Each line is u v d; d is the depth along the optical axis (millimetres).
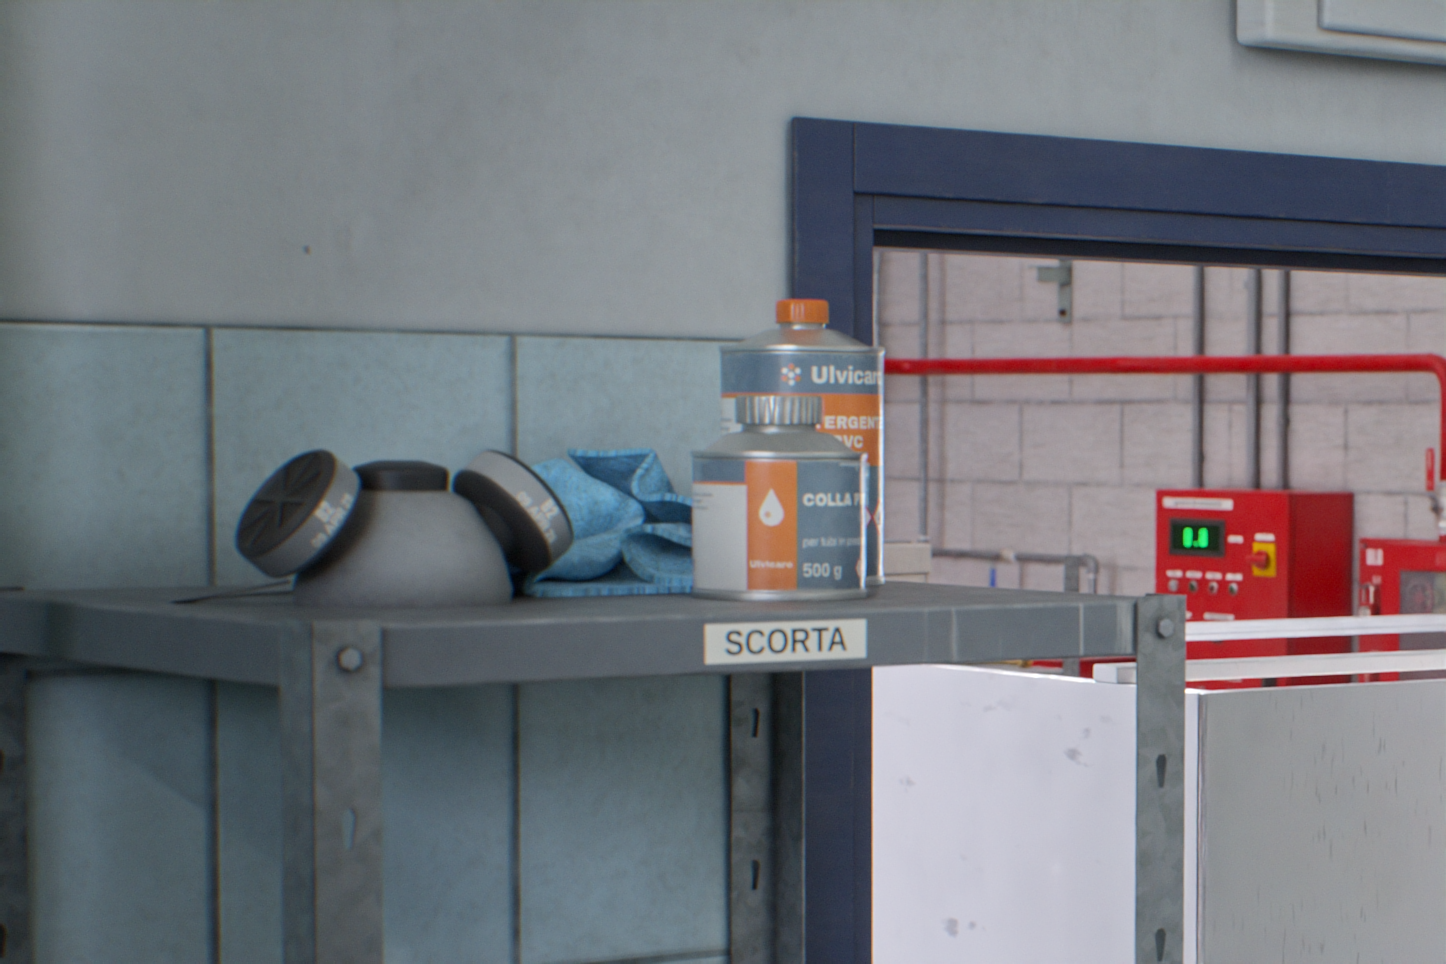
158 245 2131
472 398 2268
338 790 1761
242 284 2167
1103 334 8929
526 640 1828
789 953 2421
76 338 2098
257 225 2171
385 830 2246
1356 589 8295
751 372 2203
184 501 2147
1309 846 3352
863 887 2487
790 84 2414
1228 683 8329
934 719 3585
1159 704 2100
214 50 2147
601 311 2330
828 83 2434
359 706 1766
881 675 3660
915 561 6009
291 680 1766
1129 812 3354
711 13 2371
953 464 9402
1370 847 3394
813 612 1942
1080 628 2063
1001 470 9253
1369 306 8225
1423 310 8097
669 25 2351
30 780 2095
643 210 2346
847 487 2049
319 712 1752
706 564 2044
